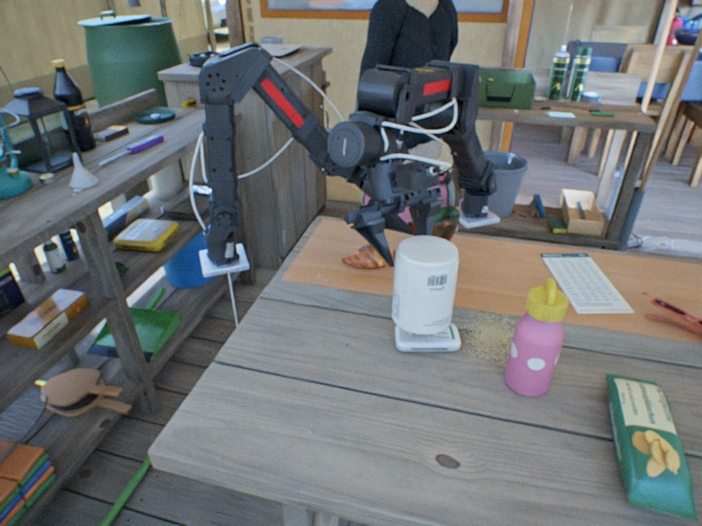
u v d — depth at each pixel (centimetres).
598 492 58.1
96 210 121.6
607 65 311.9
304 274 99.0
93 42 235.5
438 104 88.7
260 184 215.1
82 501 136.0
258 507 134.5
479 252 105.9
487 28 234.8
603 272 98.8
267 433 65.9
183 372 179.4
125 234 160.8
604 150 328.0
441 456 62.7
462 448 63.7
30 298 137.1
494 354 78.8
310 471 61.0
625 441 58.9
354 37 252.8
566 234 226.1
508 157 245.3
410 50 172.1
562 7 437.6
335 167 92.2
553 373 75.1
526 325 66.7
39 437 135.8
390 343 81.3
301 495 59.0
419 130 68.9
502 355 78.6
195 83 198.3
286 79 206.8
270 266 237.9
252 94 194.3
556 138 411.3
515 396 71.2
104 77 240.9
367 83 68.0
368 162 68.0
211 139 87.4
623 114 204.8
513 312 87.8
